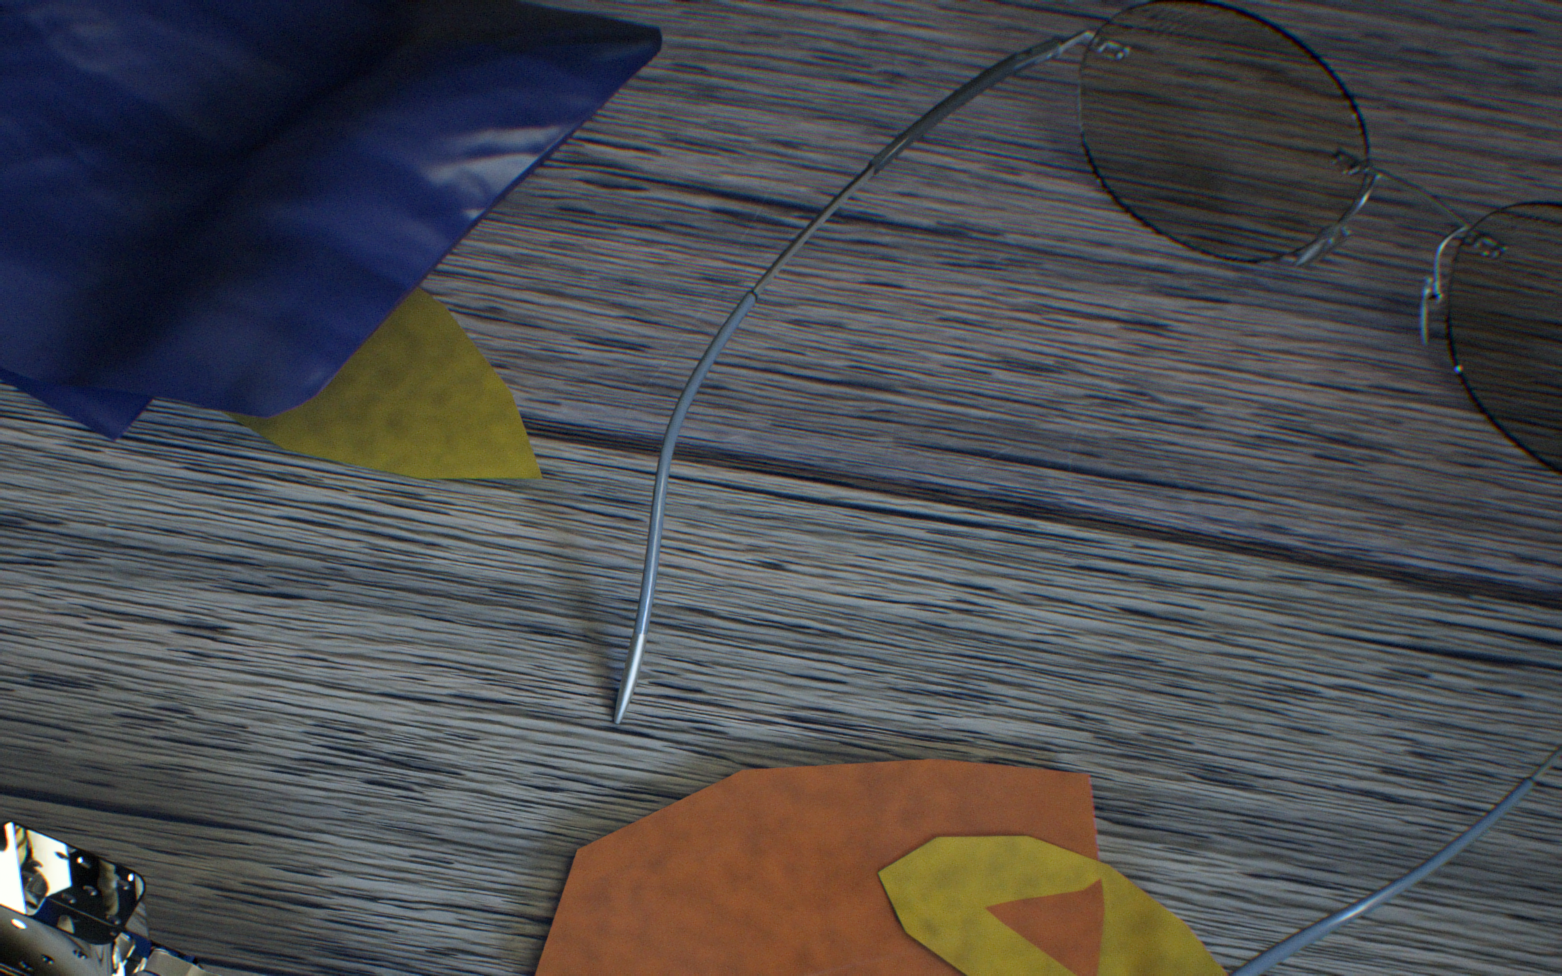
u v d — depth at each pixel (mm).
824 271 494
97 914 375
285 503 461
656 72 516
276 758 436
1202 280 498
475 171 465
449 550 458
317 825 431
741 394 478
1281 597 464
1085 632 458
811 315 488
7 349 466
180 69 501
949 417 478
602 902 422
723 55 520
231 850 428
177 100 497
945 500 479
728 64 518
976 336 488
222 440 467
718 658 451
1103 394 483
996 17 530
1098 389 484
